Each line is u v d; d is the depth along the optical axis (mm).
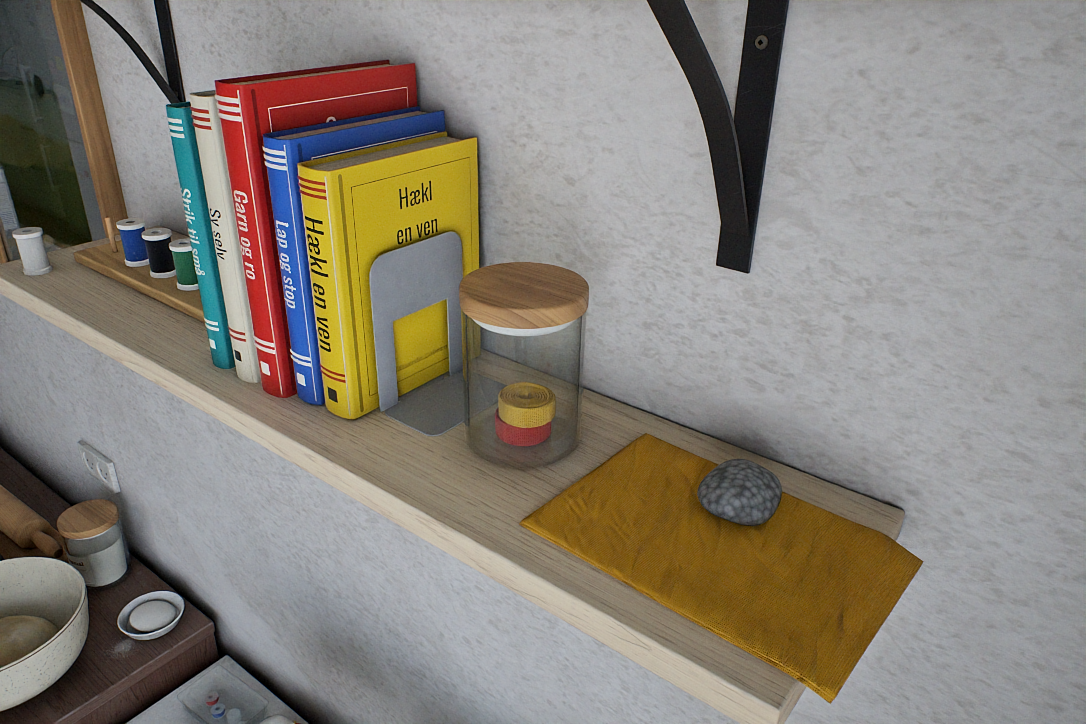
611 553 477
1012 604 505
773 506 504
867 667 589
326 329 580
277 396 639
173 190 964
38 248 849
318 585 1094
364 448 577
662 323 595
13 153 1178
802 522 508
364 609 1037
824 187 487
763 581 460
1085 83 392
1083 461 451
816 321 520
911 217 462
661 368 610
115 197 1040
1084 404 441
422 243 601
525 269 561
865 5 439
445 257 625
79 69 963
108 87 973
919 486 516
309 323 594
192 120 590
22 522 1439
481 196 661
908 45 433
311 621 1148
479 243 681
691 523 505
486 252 680
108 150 1016
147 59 837
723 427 594
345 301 565
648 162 555
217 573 1304
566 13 553
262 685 1300
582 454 576
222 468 1152
